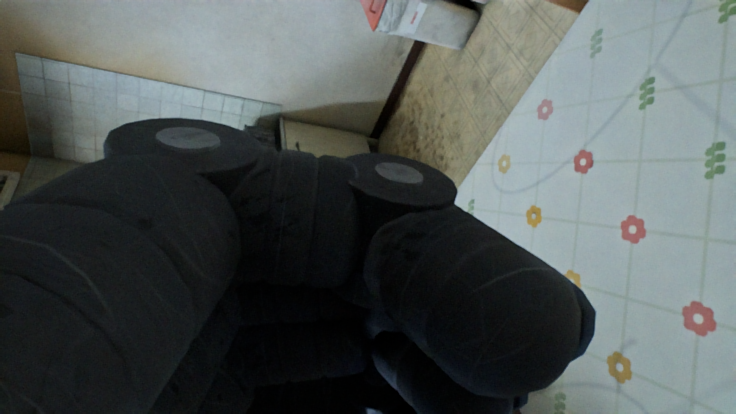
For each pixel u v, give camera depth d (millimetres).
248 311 82
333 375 104
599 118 486
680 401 381
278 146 2480
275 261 60
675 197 403
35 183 2343
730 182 365
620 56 471
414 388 89
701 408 366
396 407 105
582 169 499
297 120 2604
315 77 2423
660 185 417
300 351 98
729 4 381
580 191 498
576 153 509
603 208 469
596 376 455
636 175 440
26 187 2310
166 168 51
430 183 66
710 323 367
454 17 1918
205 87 2348
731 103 371
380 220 60
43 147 2424
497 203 624
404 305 56
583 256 485
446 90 2139
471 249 54
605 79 485
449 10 1891
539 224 548
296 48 2283
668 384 391
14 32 1990
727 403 350
